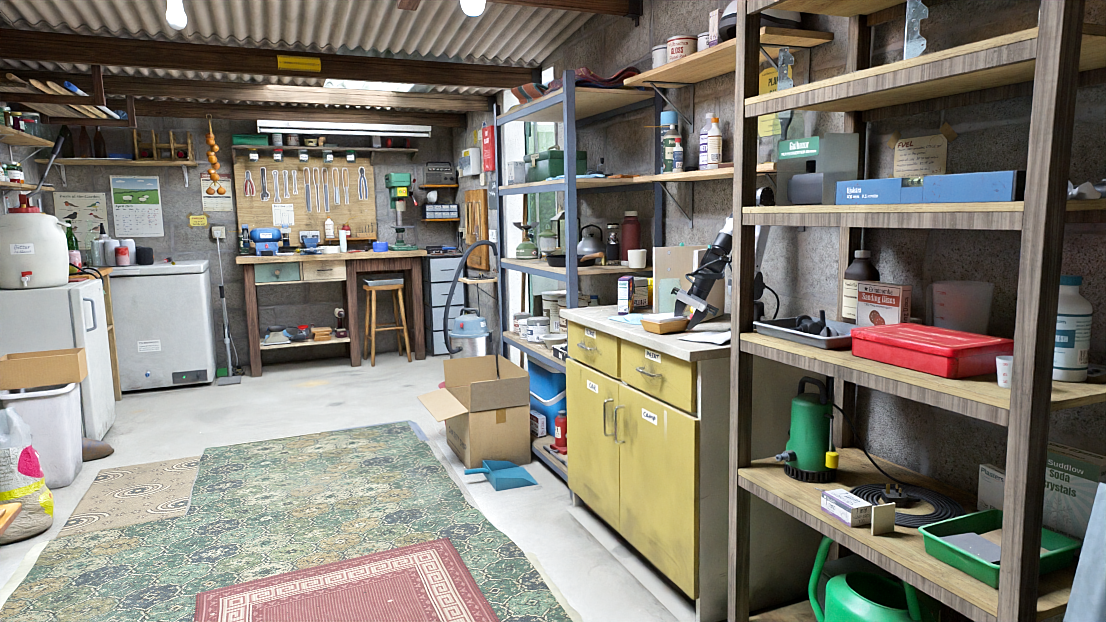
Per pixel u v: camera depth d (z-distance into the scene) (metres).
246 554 2.420
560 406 3.234
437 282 5.595
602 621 1.996
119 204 5.011
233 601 2.122
